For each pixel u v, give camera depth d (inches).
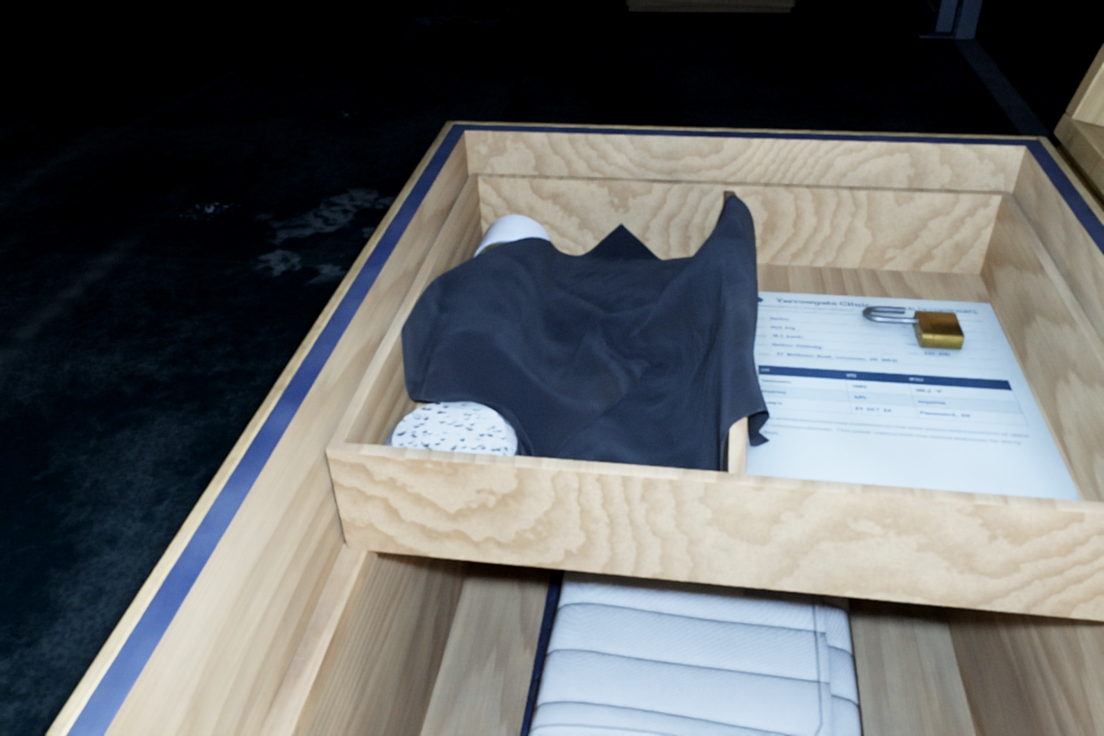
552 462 20.71
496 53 104.55
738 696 28.28
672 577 22.03
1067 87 88.64
